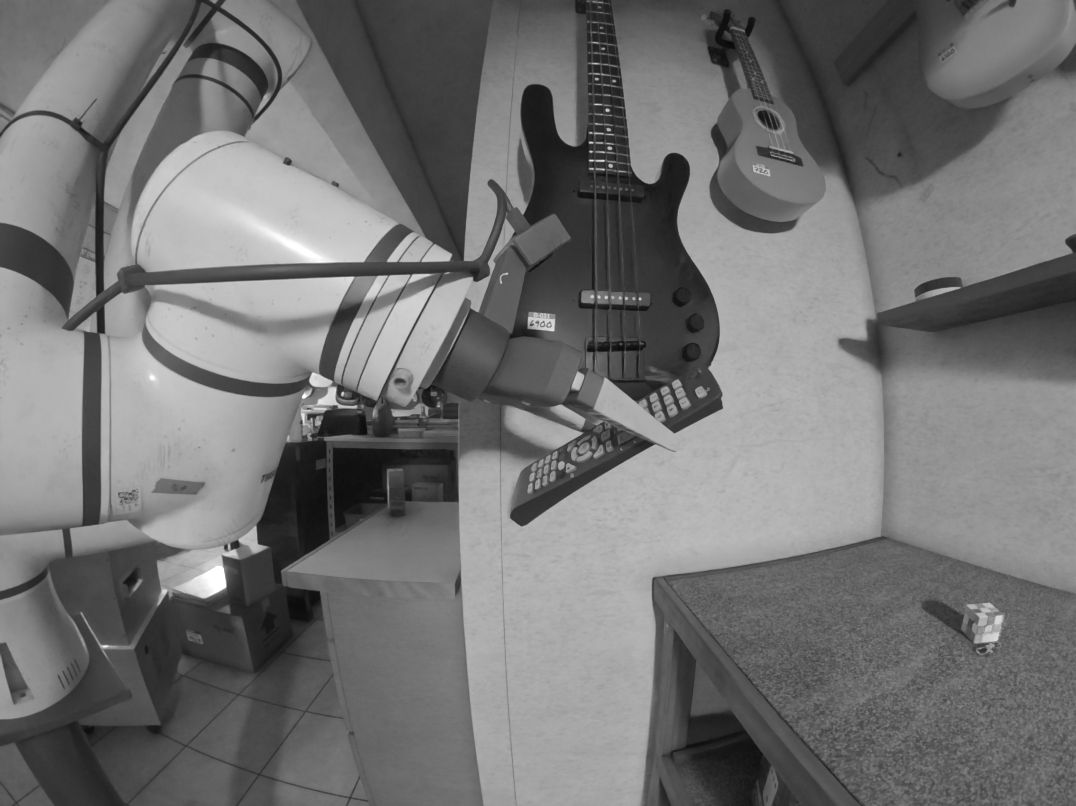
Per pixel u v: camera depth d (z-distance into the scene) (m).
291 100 1.413
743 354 0.597
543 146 0.449
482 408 0.545
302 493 1.477
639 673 0.536
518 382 0.179
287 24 0.286
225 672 0.900
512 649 0.519
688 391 0.251
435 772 0.540
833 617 0.365
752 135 0.520
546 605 0.531
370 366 0.157
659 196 0.460
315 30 0.806
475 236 0.564
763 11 0.702
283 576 0.488
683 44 0.649
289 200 0.127
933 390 0.508
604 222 0.448
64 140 0.072
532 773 0.500
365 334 0.148
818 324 0.621
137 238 0.097
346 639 0.551
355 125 1.294
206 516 0.147
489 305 0.212
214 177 0.107
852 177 0.652
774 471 0.588
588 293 0.422
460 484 0.533
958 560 0.417
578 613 0.535
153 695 0.532
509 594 0.527
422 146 1.979
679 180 0.466
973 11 0.194
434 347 0.164
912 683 0.216
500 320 0.216
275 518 1.403
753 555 0.573
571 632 0.531
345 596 0.559
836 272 0.637
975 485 0.412
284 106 1.439
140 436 0.105
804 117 0.669
